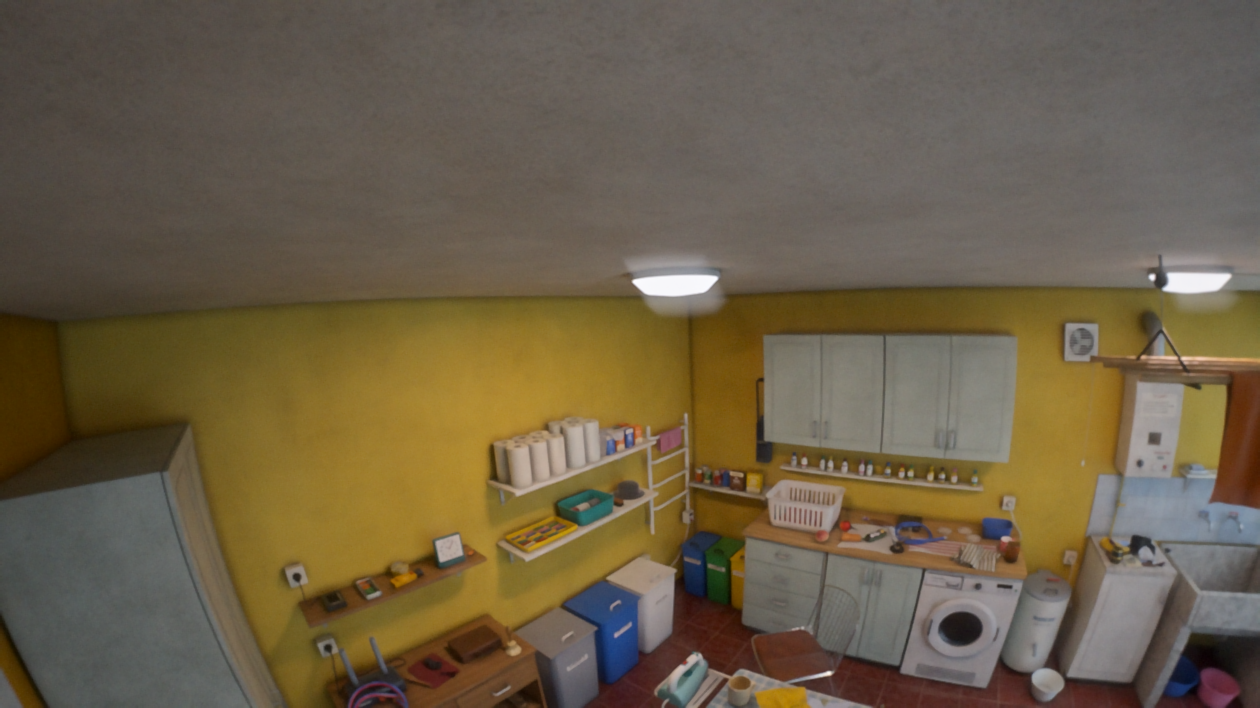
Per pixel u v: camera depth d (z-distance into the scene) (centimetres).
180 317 104.0
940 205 52.5
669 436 325.9
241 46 12.7
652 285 143.9
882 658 223.3
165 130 16.1
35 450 49.6
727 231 77.9
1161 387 144.0
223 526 114.2
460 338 204.7
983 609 183.1
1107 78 15.1
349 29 14.6
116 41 8.3
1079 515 190.5
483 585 211.8
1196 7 7.5
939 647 198.2
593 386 278.1
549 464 224.7
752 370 333.0
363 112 23.0
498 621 217.7
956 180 40.8
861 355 252.0
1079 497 191.1
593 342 277.3
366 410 167.3
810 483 294.8
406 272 101.3
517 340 231.9
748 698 133.6
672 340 344.3
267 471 131.3
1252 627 80.1
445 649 177.3
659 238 83.4
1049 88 18.5
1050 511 203.6
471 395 210.2
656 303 327.3
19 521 31.9
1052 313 199.6
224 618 74.0
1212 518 128.7
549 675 205.5
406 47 17.4
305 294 118.3
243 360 124.9
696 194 52.7
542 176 42.4
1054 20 12.5
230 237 42.3
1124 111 17.7
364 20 14.3
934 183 43.0
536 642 213.0
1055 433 202.3
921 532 241.3
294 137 23.5
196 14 9.5
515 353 231.1
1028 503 213.6
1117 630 139.7
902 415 238.9
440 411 196.5
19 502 32.4
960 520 243.2
